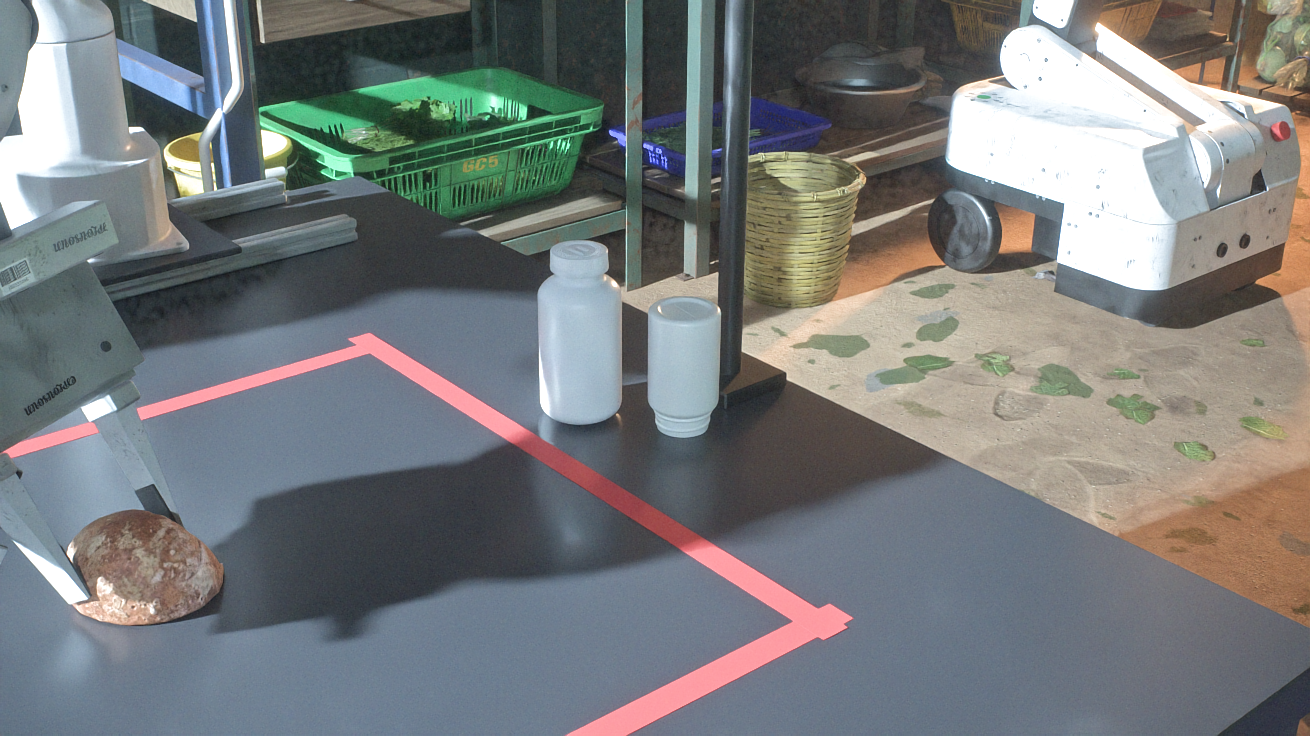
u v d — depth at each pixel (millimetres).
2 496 802
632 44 3022
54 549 818
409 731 754
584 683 790
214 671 797
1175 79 3161
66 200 1207
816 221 3059
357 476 983
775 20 4041
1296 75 4428
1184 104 3149
